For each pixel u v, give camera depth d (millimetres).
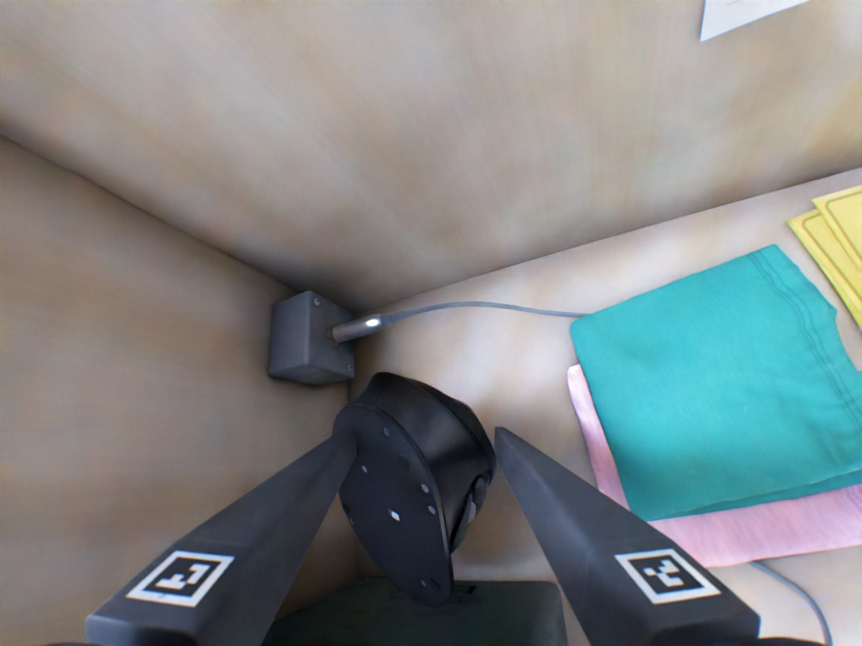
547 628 152
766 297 191
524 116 158
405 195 204
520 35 121
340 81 133
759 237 215
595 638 58
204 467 184
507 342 276
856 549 148
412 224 230
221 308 222
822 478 151
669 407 191
